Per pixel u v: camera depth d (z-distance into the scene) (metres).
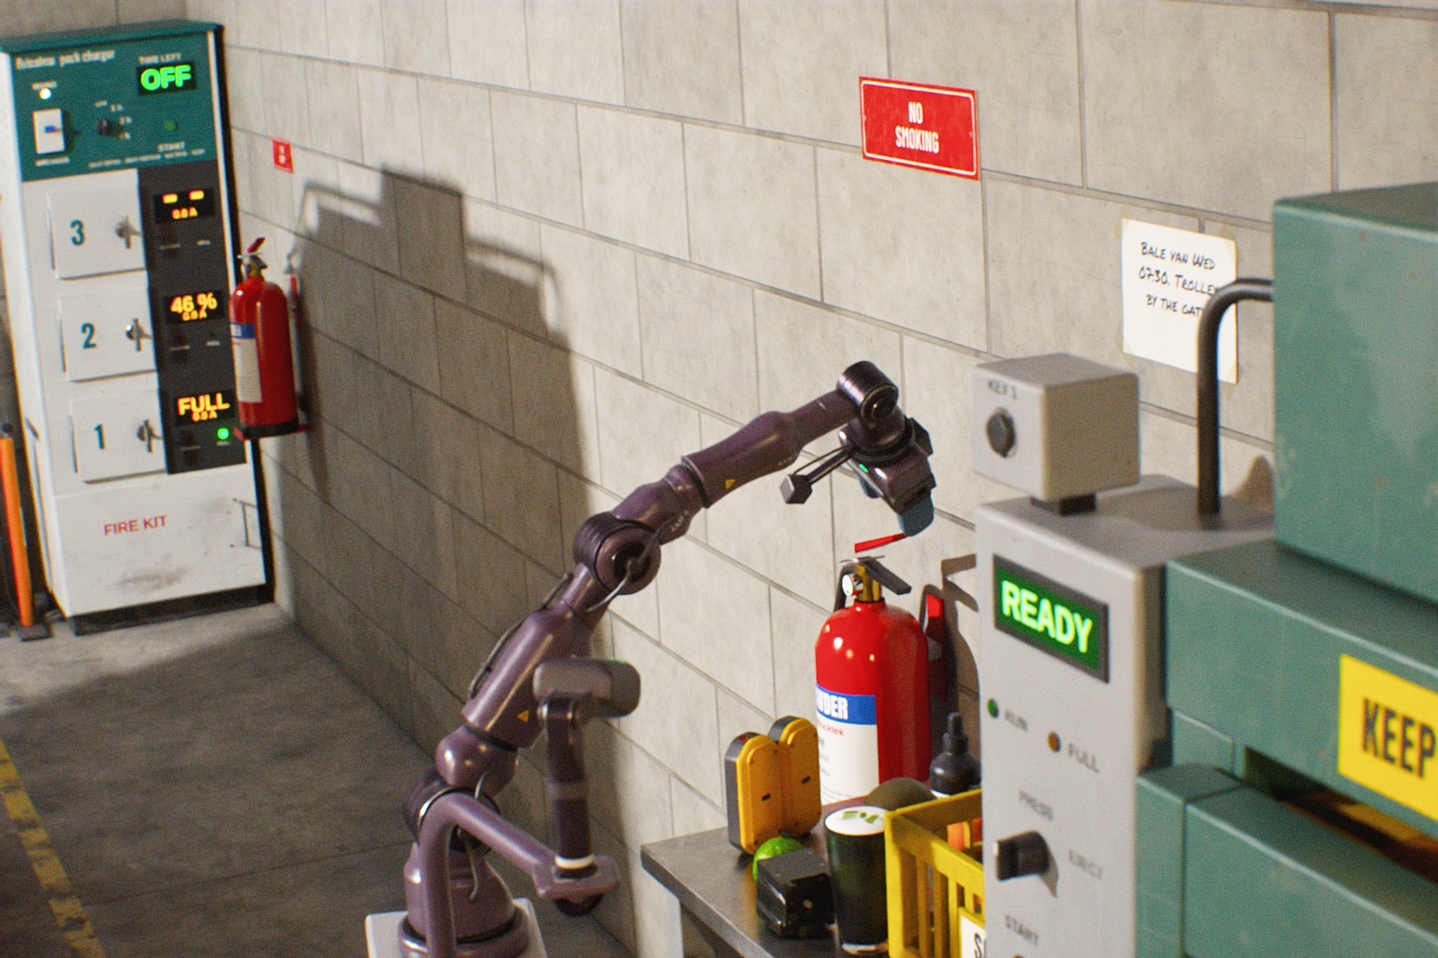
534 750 4.861
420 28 4.832
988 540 1.717
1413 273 1.339
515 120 4.392
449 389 5.009
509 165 4.459
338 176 5.563
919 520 2.554
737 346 3.643
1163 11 2.503
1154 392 2.638
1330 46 2.259
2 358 6.841
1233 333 2.481
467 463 4.972
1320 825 1.379
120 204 6.405
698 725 4.024
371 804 5.326
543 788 4.847
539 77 4.245
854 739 3.117
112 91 6.346
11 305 6.732
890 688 3.097
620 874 4.502
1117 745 1.597
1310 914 1.324
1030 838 1.705
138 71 6.361
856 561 3.109
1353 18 2.219
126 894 4.884
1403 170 2.192
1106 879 1.635
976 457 1.714
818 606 3.522
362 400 5.655
